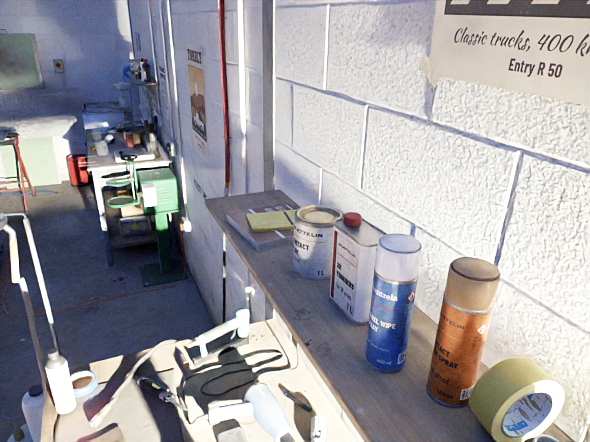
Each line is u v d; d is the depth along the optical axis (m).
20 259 3.913
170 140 3.441
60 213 4.863
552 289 0.604
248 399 1.276
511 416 0.615
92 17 5.296
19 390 2.527
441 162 0.767
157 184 3.305
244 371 1.463
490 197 0.679
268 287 0.941
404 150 0.857
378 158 0.942
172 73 3.149
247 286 2.026
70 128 5.653
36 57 5.147
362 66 0.949
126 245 3.814
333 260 0.863
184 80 2.782
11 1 4.924
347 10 0.969
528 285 0.639
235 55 1.748
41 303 3.313
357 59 0.962
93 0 5.236
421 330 0.817
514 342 0.678
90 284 3.568
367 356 0.732
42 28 5.136
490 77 0.641
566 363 0.600
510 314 0.677
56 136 5.623
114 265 3.844
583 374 0.579
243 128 1.734
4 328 3.033
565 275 0.583
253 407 1.252
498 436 0.574
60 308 3.261
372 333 0.705
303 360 1.547
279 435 1.177
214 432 1.241
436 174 0.783
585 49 0.512
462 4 0.668
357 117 0.993
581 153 0.539
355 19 0.946
